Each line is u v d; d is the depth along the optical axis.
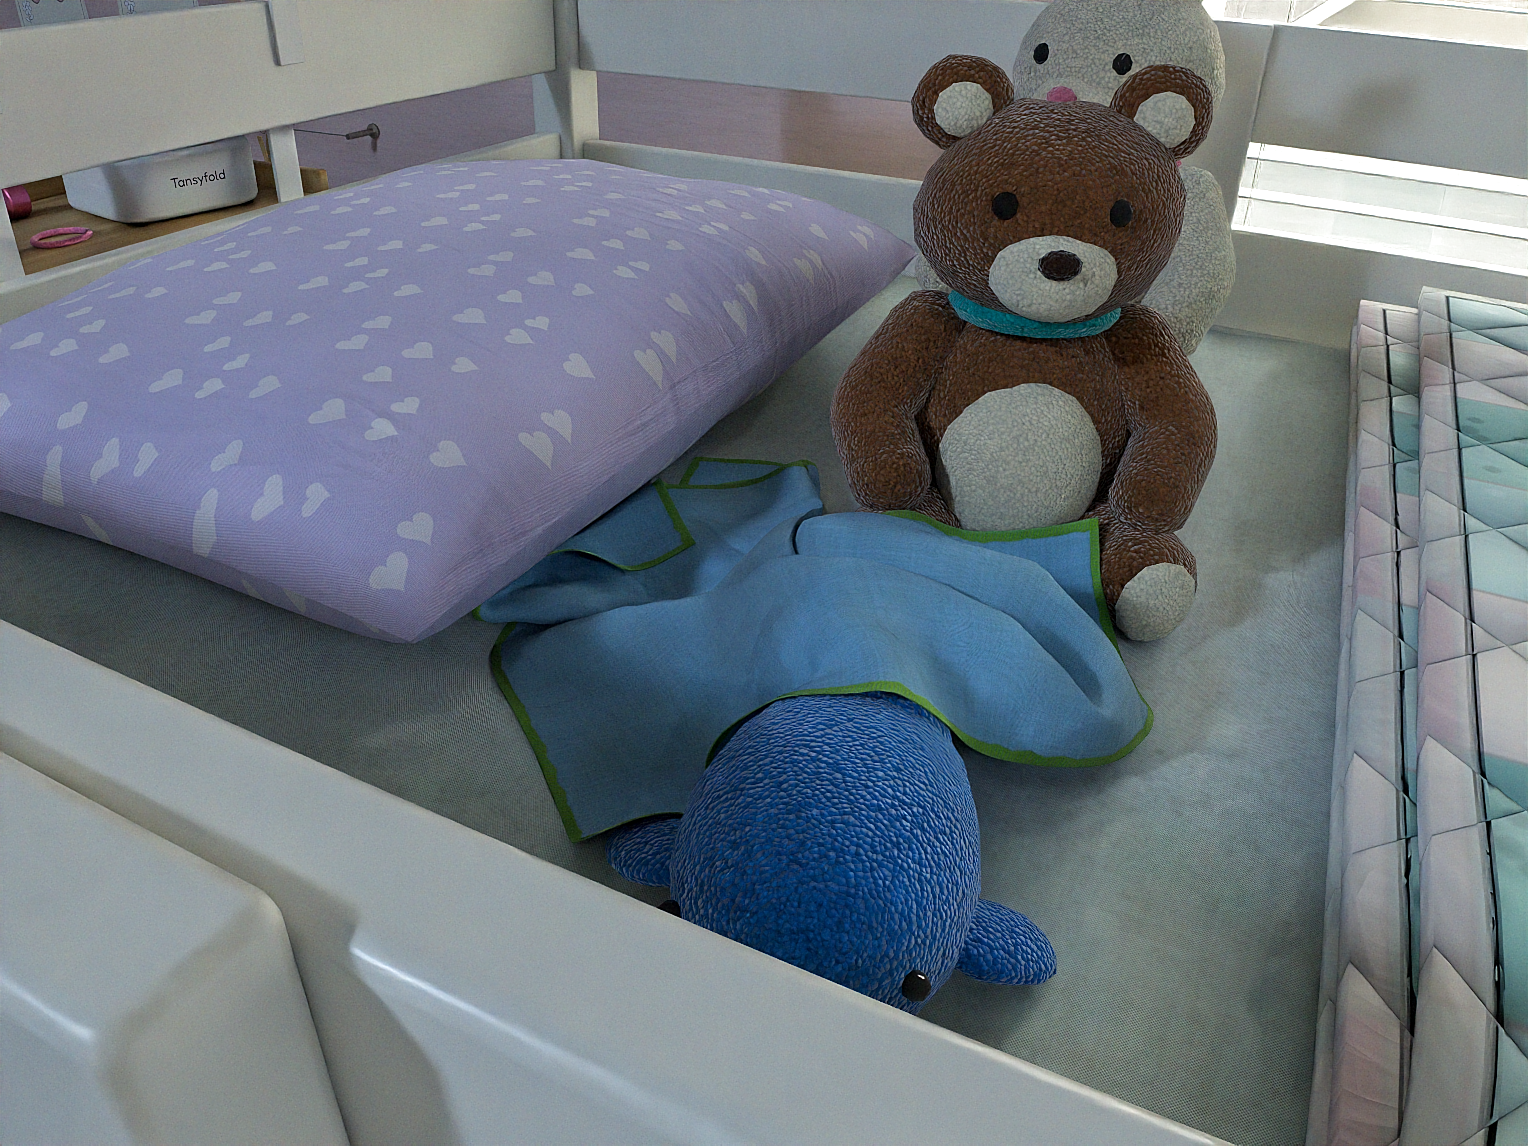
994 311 0.519
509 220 0.669
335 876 0.099
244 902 0.090
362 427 0.481
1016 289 0.478
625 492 0.580
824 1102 0.082
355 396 0.496
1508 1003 0.283
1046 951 0.365
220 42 0.807
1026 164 0.471
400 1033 0.094
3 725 0.115
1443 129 0.844
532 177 0.758
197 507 0.476
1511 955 0.296
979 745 0.412
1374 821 0.366
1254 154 1.312
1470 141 0.839
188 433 0.497
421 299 0.569
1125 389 0.536
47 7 2.086
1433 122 0.845
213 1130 0.090
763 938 0.306
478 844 0.103
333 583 0.445
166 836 0.103
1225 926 0.389
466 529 0.462
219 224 0.854
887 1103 0.082
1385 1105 0.278
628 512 0.607
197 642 0.517
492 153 1.099
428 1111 0.099
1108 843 0.425
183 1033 0.084
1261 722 0.486
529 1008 0.088
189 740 0.114
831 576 0.435
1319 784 0.455
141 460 0.496
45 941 0.086
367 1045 0.098
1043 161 0.468
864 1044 0.086
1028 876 0.409
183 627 0.527
